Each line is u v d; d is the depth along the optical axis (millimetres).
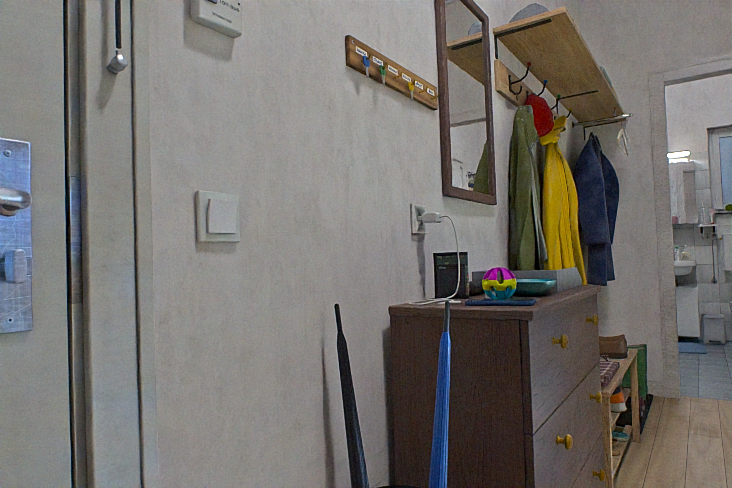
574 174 2905
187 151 752
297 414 926
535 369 1013
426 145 1417
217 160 798
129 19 664
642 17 3274
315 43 1019
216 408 775
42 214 584
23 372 560
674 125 5294
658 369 3217
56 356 590
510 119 2072
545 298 1218
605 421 1734
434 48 1490
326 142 1035
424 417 1120
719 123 5064
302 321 949
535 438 994
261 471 846
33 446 565
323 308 1003
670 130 5316
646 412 2882
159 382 696
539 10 1922
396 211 1261
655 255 3230
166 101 725
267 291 877
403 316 1153
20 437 554
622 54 3343
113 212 635
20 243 558
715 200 5177
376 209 1183
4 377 544
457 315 1066
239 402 813
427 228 1399
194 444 738
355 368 1085
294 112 957
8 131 558
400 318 1158
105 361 618
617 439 2282
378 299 1173
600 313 3420
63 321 598
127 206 651
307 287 966
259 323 858
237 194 820
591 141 2955
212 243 783
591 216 2819
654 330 3231
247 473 820
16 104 566
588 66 2309
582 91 2667
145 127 671
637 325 3288
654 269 3233
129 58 662
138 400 651
